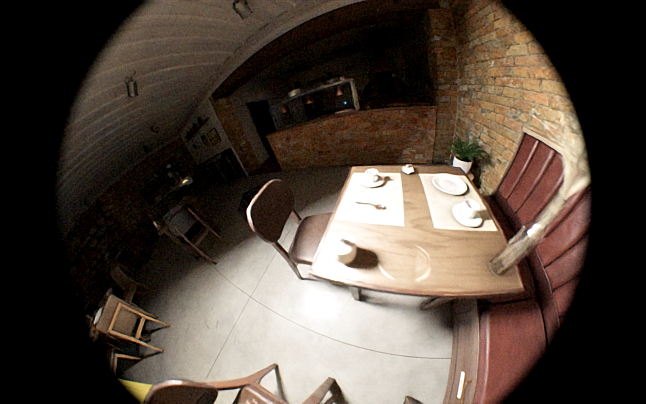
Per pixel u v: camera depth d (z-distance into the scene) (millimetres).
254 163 3631
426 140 1704
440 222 392
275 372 540
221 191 3699
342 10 816
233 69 1732
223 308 991
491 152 743
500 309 219
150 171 2931
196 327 814
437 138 1591
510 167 450
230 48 1182
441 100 1220
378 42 2048
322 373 517
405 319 660
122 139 1046
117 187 1826
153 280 1423
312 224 971
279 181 863
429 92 1926
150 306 972
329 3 750
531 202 283
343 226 518
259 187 2402
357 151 2306
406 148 1927
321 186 2216
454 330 420
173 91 1301
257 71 1895
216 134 3099
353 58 3506
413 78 2644
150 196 2981
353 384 426
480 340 204
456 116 1247
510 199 453
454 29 499
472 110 878
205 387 140
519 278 137
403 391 305
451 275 260
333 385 441
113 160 1169
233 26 750
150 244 2730
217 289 1176
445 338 453
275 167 3674
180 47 594
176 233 1095
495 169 711
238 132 3021
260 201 715
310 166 2890
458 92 1022
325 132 2265
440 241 345
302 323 823
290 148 2747
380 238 432
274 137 2679
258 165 3780
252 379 333
